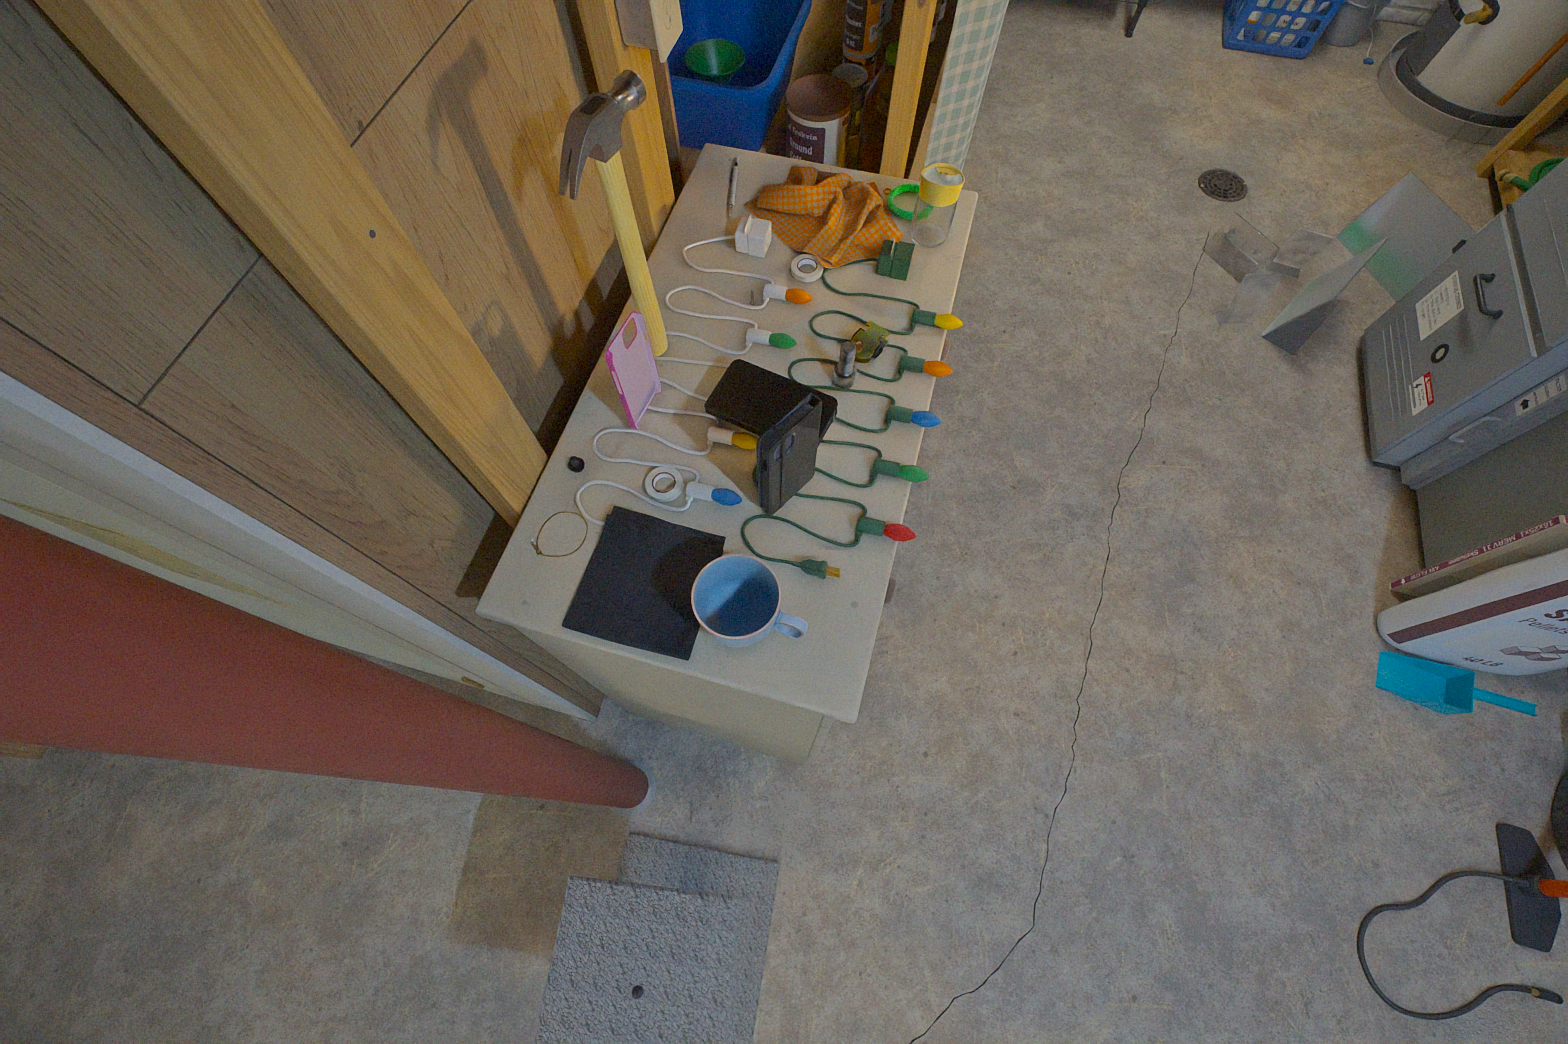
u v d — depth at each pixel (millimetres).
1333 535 1688
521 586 760
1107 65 2491
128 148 389
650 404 862
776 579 678
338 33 497
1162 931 1335
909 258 917
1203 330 1966
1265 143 2302
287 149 414
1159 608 1614
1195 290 2030
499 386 700
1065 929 1339
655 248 977
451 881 1387
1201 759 1469
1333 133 2319
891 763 1474
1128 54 2517
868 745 1490
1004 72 2481
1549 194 1417
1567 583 1205
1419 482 1682
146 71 334
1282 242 2108
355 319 498
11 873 1403
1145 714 1511
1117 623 1600
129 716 308
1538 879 1321
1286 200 2186
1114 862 1387
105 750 324
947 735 1497
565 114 804
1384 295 2013
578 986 891
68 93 357
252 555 640
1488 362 1458
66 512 731
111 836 1431
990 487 1757
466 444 669
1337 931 1332
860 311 923
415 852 1411
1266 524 1703
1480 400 1488
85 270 384
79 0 306
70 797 1464
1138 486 1753
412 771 555
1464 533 1538
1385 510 1716
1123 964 1313
